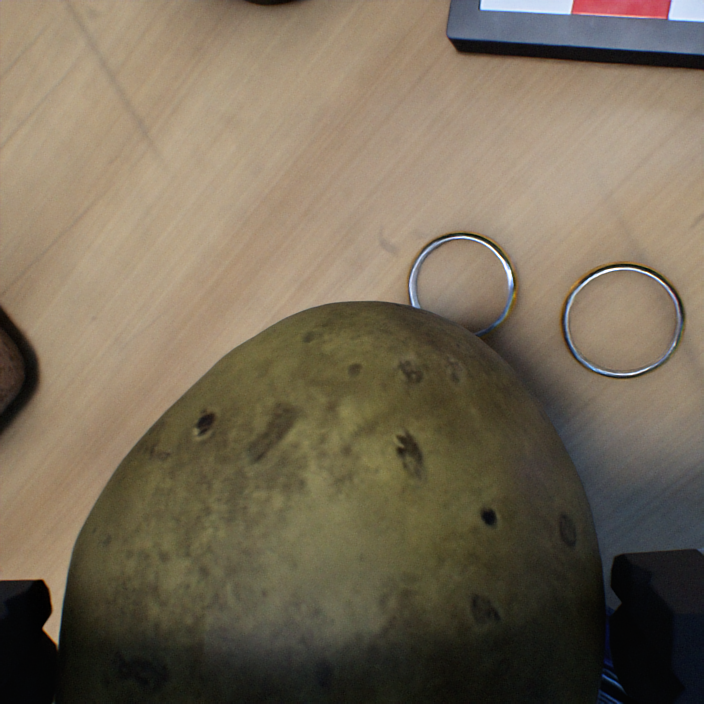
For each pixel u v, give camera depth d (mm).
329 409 78
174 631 70
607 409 151
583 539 84
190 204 175
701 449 146
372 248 162
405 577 70
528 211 151
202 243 175
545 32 136
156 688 70
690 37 128
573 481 88
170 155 174
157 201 177
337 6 157
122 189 180
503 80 149
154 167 176
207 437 80
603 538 154
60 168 185
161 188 176
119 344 186
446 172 155
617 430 151
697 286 142
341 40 158
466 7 139
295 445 76
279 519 72
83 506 196
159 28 171
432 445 76
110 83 177
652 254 144
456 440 77
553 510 80
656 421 148
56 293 190
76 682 78
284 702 66
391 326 87
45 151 185
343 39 158
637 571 86
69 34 179
